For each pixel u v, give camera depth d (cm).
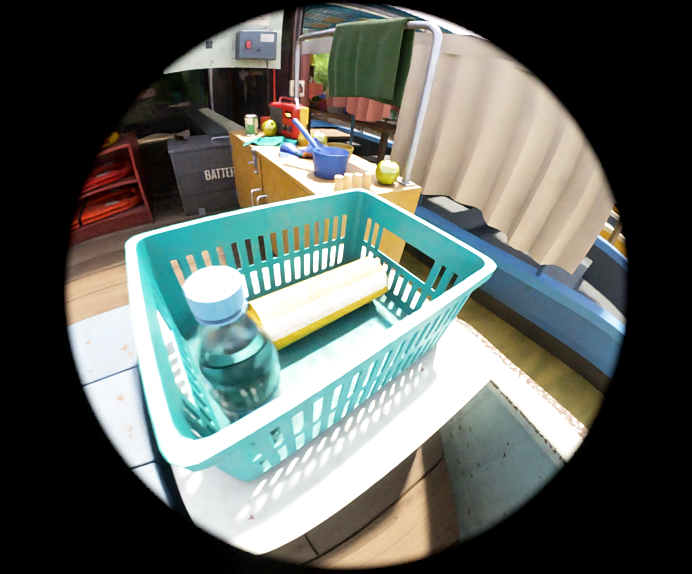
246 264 38.4
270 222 36.9
